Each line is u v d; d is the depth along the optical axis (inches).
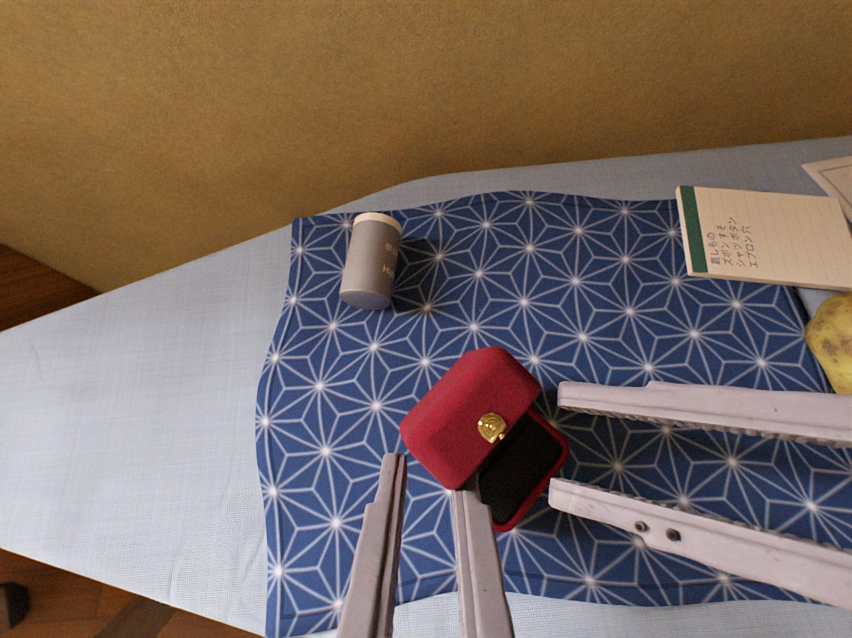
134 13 9.47
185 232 18.26
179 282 11.11
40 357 10.46
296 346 10.18
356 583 4.86
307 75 11.36
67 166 13.87
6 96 11.21
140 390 10.01
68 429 9.73
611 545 8.27
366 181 15.93
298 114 12.60
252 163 14.47
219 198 16.17
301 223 11.65
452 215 11.45
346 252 11.13
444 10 9.99
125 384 10.09
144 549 8.69
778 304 10.05
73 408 9.92
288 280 10.90
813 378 9.34
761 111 14.11
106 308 10.91
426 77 11.73
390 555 5.25
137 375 10.16
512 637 4.20
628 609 7.92
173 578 8.46
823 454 8.78
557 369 9.70
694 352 9.67
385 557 5.22
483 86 12.18
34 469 9.41
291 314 10.51
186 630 33.38
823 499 8.45
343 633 4.28
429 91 12.19
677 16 10.62
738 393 5.21
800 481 8.59
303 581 8.25
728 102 13.59
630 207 11.28
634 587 7.97
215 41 10.25
